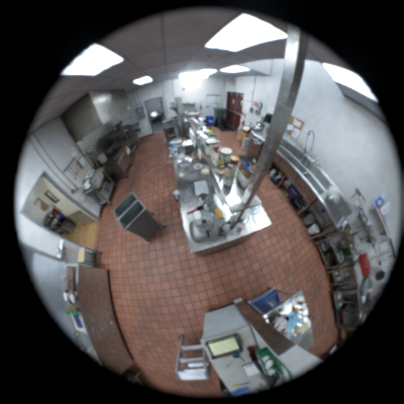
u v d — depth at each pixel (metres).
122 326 0.805
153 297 1.352
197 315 1.222
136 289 1.387
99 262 1.535
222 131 4.981
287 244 1.891
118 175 2.825
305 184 1.807
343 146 0.924
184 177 1.714
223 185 0.857
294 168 1.935
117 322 0.825
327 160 1.439
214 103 4.728
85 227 1.985
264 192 2.682
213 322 0.861
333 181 1.422
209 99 4.459
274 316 0.642
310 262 1.577
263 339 0.330
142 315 1.090
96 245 1.756
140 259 1.746
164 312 1.205
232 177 0.748
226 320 0.843
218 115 4.948
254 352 0.362
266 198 2.573
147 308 1.200
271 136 0.327
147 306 1.225
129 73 0.887
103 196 2.209
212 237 1.081
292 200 2.533
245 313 0.844
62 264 0.565
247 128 3.362
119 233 2.017
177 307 1.291
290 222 2.177
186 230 1.229
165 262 1.761
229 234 1.200
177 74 2.242
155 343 0.744
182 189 1.568
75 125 0.906
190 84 3.484
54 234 0.598
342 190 1.224
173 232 2.106
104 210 2.358
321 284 1.203
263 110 2.705
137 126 4.413
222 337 0.541
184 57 0.896
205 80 3.444
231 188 0.840
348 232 0.975
